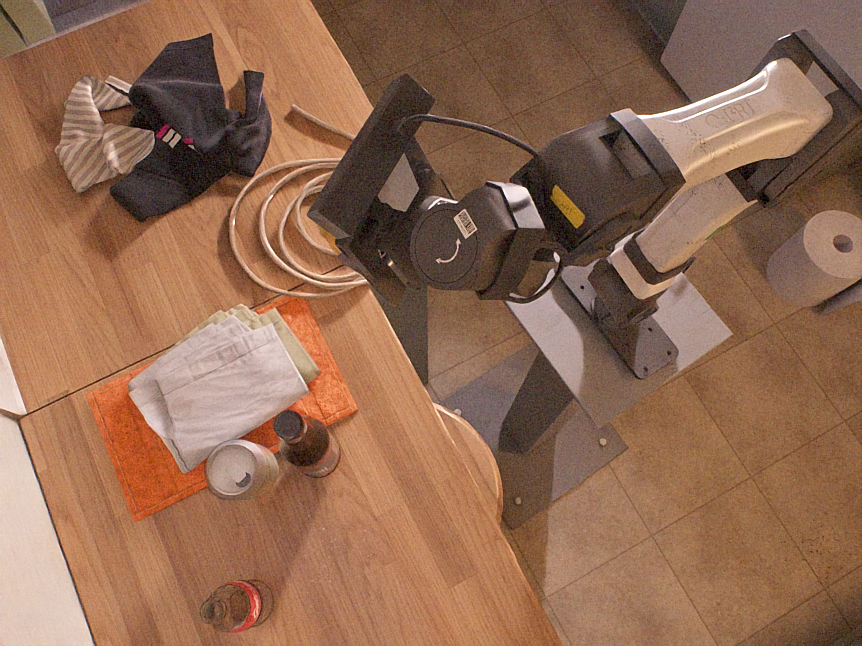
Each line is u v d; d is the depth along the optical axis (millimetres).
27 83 1048
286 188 994
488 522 848
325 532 842
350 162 476
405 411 892
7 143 1013
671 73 2113
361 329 927
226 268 953
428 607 816
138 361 910
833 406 1833
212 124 1017
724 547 1713
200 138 1004
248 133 994
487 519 849
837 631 1653
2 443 821
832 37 1540
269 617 810
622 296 826
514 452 1770
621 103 2134
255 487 757
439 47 2194
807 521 1736
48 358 908
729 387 1846
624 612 1662
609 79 2162
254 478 752
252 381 880
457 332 1886
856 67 1519
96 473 861
